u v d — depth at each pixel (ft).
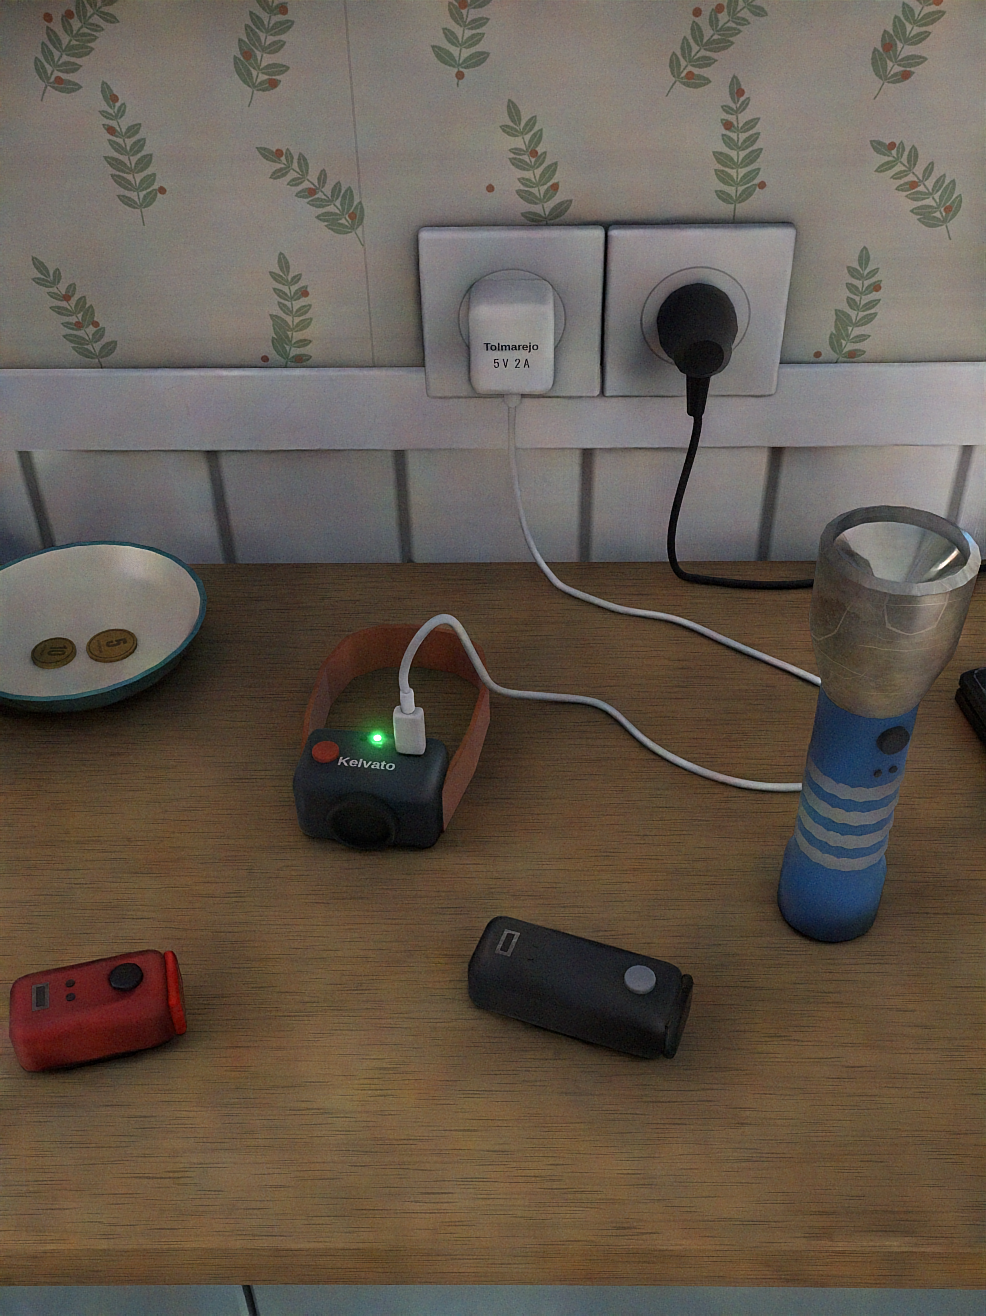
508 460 2.340
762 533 2.429
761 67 1.937
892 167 2.023
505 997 1.632
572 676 2.168
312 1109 1.596
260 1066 1.640
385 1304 1.708
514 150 2.012
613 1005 1.584
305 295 2.156
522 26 1.906
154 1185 1.528
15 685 2.113
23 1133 1.579
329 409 2.260
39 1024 1.576
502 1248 1.476
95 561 2.289
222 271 2.133
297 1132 1.574
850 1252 1.472
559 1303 1.702
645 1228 1.483
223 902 1.831
